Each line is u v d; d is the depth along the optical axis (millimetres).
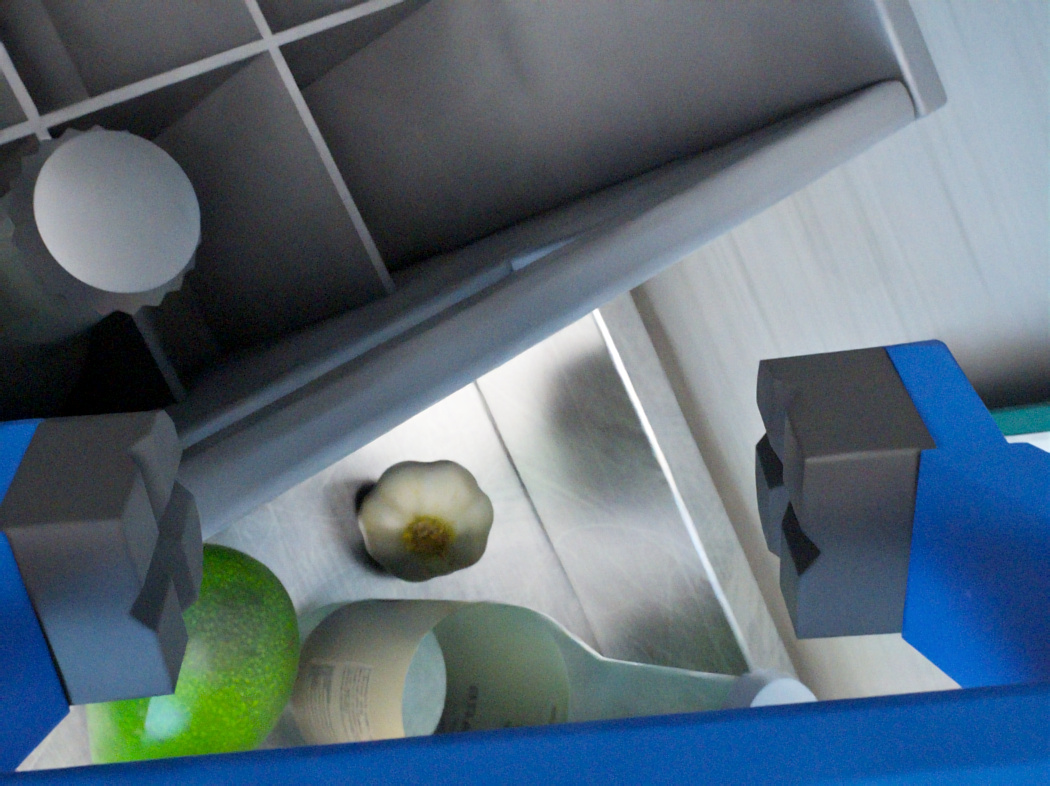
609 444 496
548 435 522
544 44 385
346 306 391
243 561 406
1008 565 90
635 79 366
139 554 98
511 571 544
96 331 351
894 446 95
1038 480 90
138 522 99
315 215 381
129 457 101
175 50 396
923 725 62
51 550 96
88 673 102
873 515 98
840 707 64
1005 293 382
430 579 502
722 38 338
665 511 489
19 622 97
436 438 531
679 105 358
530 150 411
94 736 411
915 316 409
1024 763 59
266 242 409
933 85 309
